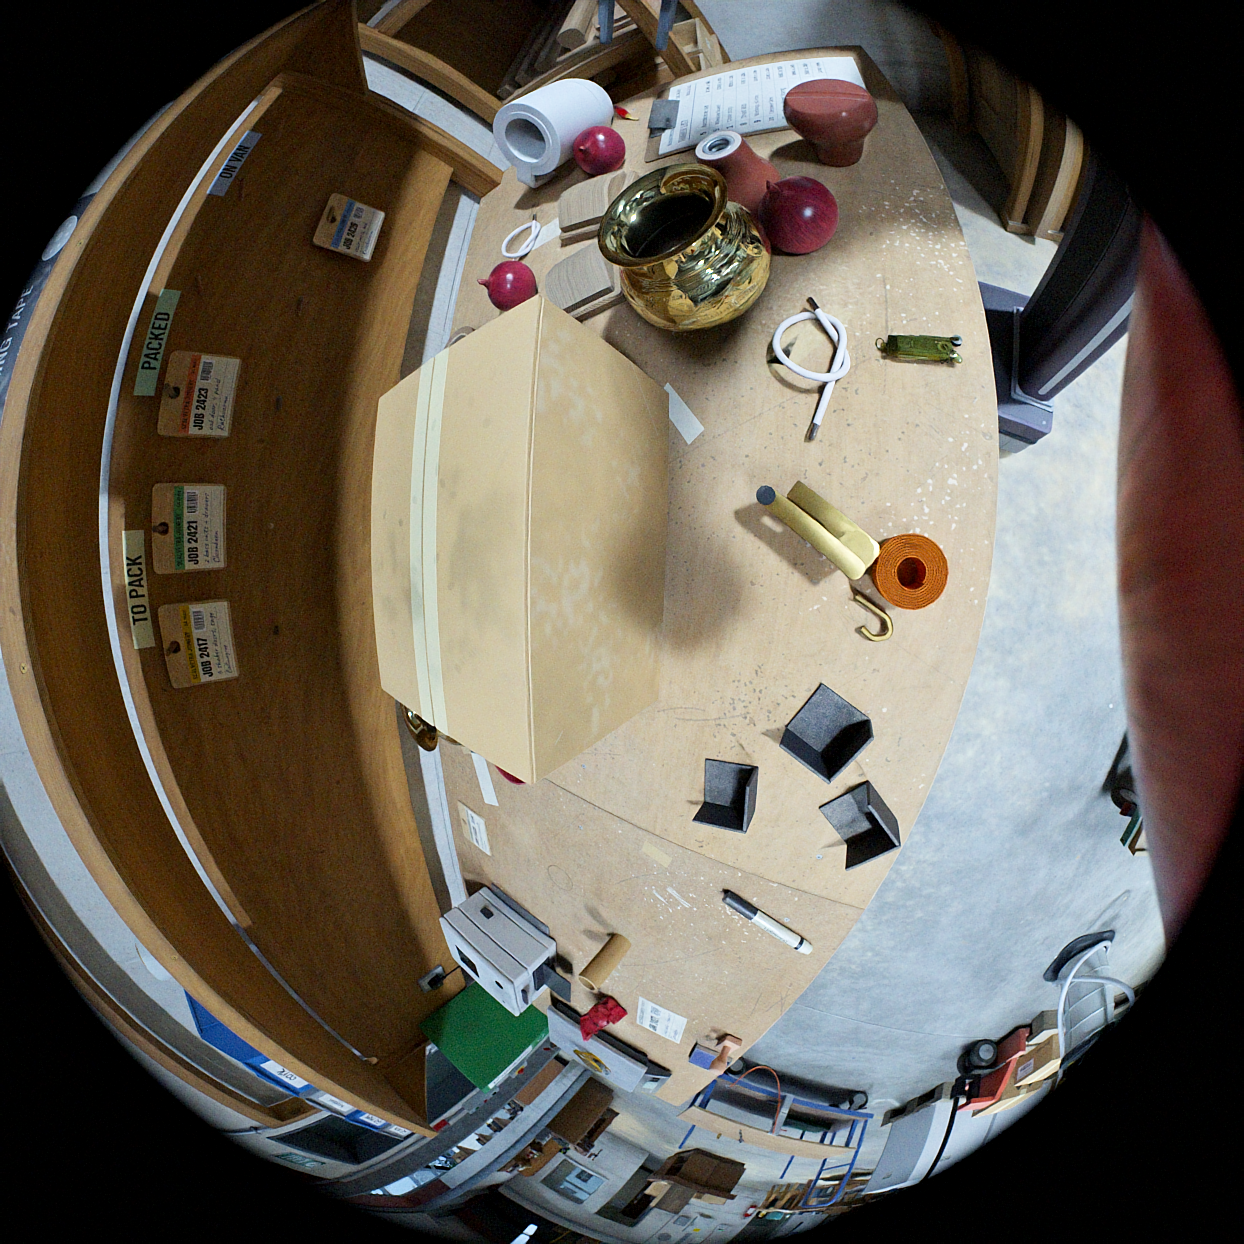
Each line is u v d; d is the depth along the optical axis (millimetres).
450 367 250
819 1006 1034
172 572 269
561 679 256
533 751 238
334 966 442
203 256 189
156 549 248
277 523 396
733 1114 1299
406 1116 264
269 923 354
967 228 539
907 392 231
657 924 435
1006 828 691
